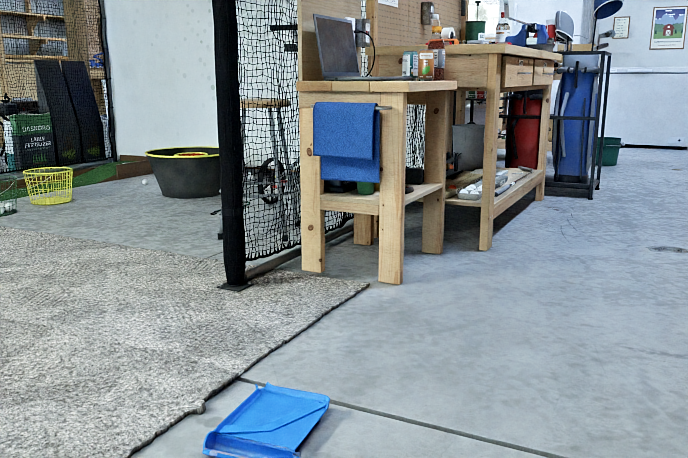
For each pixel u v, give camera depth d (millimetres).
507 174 3846
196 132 5293
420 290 2384
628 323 2065
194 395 1567
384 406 1546
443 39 3556
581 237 3168
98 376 1676
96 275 2534
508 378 1689
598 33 7670
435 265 2699
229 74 2185
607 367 1753
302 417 1436
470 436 1431
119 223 3469
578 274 2576
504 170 3883
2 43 6878
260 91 4954
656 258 2803
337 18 2537
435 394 1604
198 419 1487
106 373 1689
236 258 2336
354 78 2351
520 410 1528
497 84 2776
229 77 2187
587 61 4059
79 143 5631
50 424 1449
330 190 2579
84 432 1417
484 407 1541
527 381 1673
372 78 2321
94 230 3311
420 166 4518
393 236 2413
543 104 3951
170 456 1343
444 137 2746
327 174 2435
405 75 2723
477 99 4323
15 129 5037
